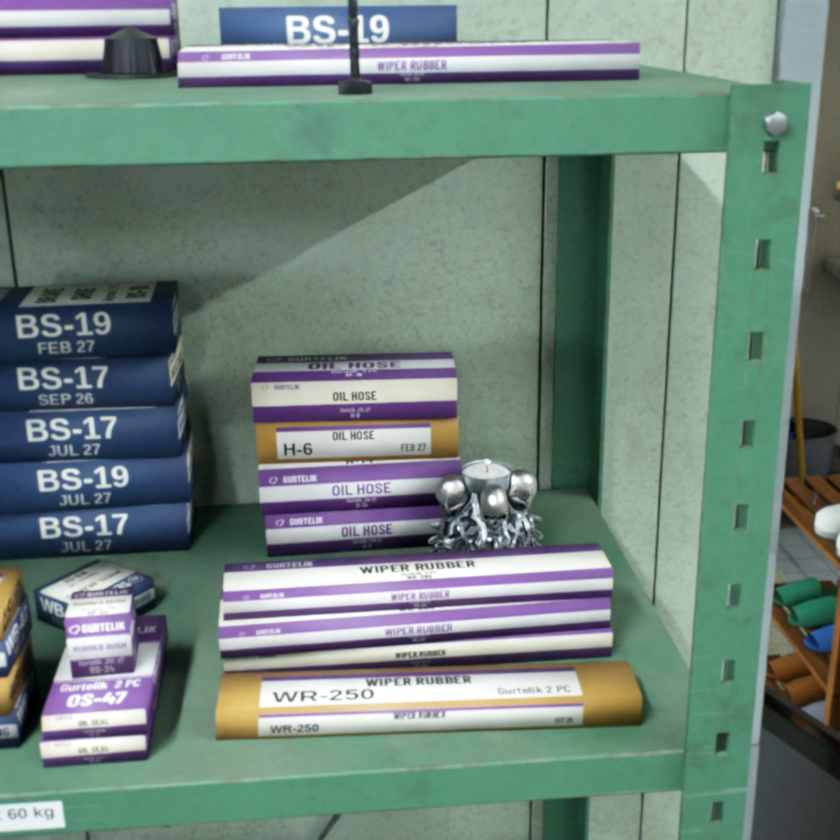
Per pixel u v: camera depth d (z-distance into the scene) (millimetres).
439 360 997
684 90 605
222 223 1020
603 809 1260
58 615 863
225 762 712
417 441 977
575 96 583
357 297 1052
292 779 699
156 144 572
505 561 826
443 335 1071
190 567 962
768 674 3256
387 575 809
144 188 1004
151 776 700
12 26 807
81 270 1022
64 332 923
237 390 1070
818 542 2810
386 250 1041
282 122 574
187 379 1062
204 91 638
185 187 1007
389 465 970
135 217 1011
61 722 701
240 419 1079
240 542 1006
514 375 1090
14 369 931
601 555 833
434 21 828
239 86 671
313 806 707
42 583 938
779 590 3189
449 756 716
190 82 668
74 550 981
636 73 691
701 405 1119
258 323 1052
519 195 1036
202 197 1011
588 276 1049
